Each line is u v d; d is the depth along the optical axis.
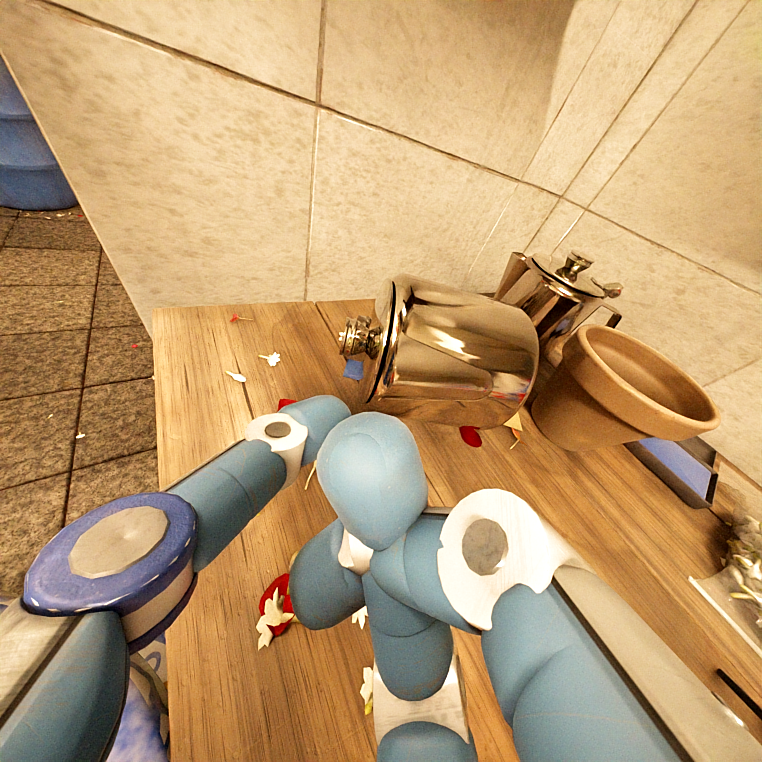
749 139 0.281
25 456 0.672
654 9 0.275
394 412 0.168
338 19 0.177
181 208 0.212
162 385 0.177
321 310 0.287
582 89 0.304
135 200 0.195
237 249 0.255
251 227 0.246
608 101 0.334
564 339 0.333
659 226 0.348
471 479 0.202
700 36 0.293
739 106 0.281
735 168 0.291
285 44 0.174
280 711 0.104
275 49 0.174
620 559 0.195
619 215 0.378
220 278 0.268
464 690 0.052
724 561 0.215
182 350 0.200
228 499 0.050
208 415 0.173
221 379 0.194
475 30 0.216
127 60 0.151
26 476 0.648
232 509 0.050
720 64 0.286
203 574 0.123
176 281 0.250
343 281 0.347
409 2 0.187
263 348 0.225
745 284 0.301
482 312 0.161
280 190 0.235
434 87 0.232
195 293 0.267
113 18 0.140
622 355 0.251
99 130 0.164
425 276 0.418
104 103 0.158
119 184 0.185
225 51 0.165
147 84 0.160
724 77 0.285
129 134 0.171
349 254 0.320
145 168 0.186
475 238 0.407
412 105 0.235
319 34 0.178
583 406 0.209
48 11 0.131
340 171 0.247
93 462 0.706
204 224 0.227
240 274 0.274
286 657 0.114
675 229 0.337
